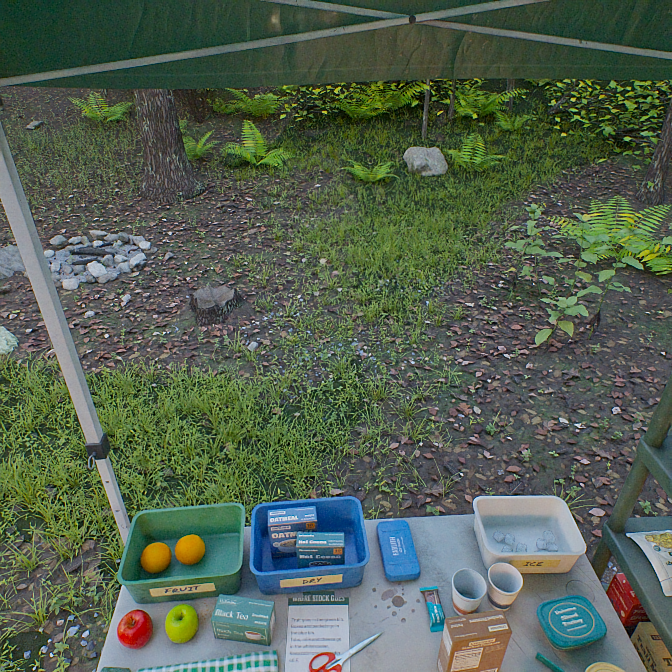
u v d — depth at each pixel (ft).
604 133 23.346
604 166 22.210
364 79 3.253
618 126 24.048
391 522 4.813
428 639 4.049
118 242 16.728
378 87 25.847
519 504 4.796
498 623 3.541
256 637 3.962
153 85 3.200
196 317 12.551
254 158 22.066
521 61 3.268
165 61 2.877
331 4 2.822
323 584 4.308
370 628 4.118
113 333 12.236
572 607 4.113
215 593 4.291
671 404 3.970
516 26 3.162
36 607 6.789
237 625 3.908
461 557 4.632
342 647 3.997
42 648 6.366
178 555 4.463
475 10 2.838
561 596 4.336
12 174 3.297
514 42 3.208
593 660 3.927
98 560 7.344
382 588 4.392
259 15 3.040
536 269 13.607
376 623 4.151
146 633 3.961
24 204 3.423
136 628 3.919
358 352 11.536
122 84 3.194
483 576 4.482
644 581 4.379
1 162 3.222
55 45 3.071
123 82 3.189
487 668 3.712
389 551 4.563
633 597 4.896
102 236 16.826
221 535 4.806
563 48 3.243
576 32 3.202
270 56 3.148
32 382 10.715
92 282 14.416
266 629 3.879
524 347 11.733
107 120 25.472
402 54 3.196
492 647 3.559
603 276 10.822
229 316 12.686
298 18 3.057
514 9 3.114
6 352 11.444
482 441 9.239
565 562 4.391
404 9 3.069
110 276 14.500
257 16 3.042
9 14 2.978
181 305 13.264
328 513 4.777
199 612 4.230
